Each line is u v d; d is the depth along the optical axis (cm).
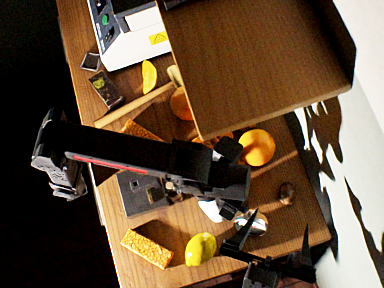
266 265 82.7
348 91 66.8
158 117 127.5
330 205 108.1
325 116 86.7
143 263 114.5
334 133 84.1
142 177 114.5
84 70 136.4
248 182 88.8
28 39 208.5
